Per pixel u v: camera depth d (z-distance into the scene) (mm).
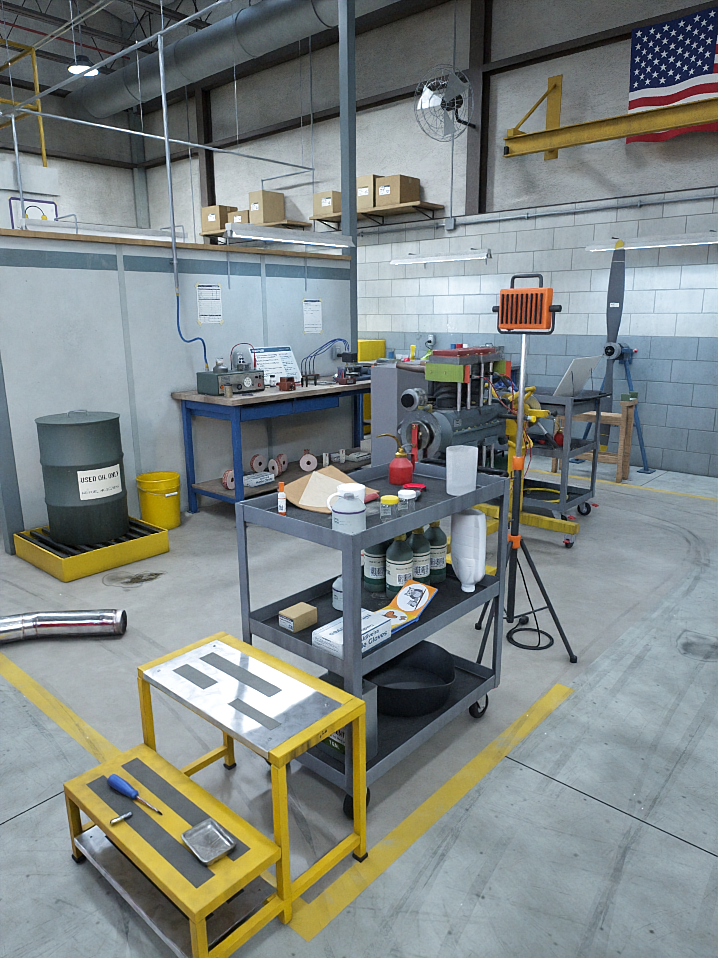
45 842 1881
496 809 1996
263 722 1624
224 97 9443
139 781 1774
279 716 1649
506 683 2676
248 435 5406
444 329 7543
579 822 1940
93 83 9304
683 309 5849
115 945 1570
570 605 3380
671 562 3943
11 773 2168
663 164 5871
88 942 1577
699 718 2430
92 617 3053
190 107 9974
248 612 2032
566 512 4944
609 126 5286
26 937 1590
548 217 6501
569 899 1684
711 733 2342
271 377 5043
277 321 5444
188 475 4955
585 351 6508
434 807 2006
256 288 5233
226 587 3643
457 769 2174
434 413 3586
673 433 6102
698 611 3296
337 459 5677
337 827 1932
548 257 6578
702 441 5949
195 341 4897
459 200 7278
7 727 2413
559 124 6251
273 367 5309
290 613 2053
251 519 1937
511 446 3977
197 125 9717
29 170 6195
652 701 2540
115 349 4446
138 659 2887
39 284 4019
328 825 1940
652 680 2685
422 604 2128
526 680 2696
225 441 5244
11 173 6086
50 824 1949
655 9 5680
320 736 1594
